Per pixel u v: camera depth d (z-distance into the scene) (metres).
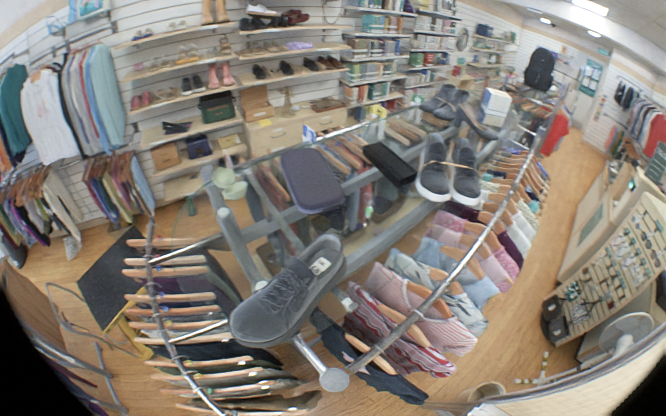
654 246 0.398
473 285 0.656
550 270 1.570
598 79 4.064
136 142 1.571
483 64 4.331
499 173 1.128
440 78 3.730
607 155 3.538
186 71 1.651
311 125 2.322
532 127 2.129
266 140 2.087
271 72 1.889
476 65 4.089
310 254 0.458
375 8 2.222
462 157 0.750
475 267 0.643
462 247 0.786
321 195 0.609
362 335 0.734
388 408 0.749
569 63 4.678
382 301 0.759
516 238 0.802
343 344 0.512
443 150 0.765
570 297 0.940
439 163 0.726
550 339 0.893
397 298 0.672
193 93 1.558
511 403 0.287
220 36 1.703
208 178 0.745
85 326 0.504
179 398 0.498
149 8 1.205
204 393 0.207
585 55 4.175
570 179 2.875
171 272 0.524
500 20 4.462
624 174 1.099
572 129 4.797
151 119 1.603
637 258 0.511
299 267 0.376
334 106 2.406
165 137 1.532
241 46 1.778
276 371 0.445
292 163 0.710
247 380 0.404
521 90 2.428
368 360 0.335
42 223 0.639
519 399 0.249
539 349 0.903
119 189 1.243
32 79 0.462
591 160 3.445
